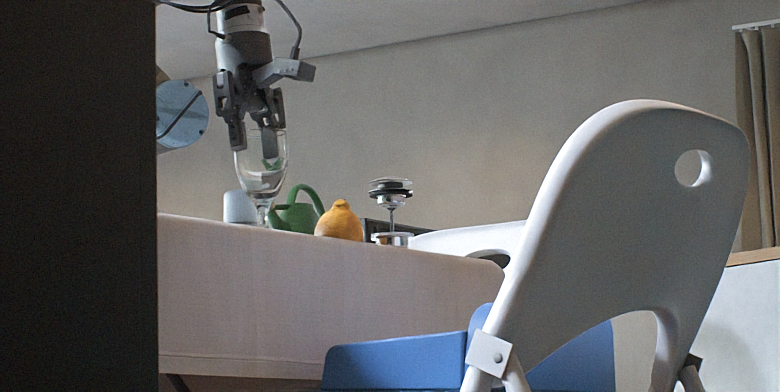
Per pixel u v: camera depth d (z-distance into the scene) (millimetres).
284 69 2489
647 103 2106
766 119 7713
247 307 2303
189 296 2217
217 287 2261
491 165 8480
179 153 9468
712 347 3207
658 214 2161
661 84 8069
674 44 8057
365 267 2517
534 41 8433
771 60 7681
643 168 2121
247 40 2516
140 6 1173
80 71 1117
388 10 8197
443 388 2184
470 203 8517
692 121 2173
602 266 2119
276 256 2363
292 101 9122
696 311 2380
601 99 8218
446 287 2672
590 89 8253
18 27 1075
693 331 2406
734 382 3159
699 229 2254
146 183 1160
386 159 8789
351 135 8912
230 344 2268
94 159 1119
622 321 6948
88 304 1101
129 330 1129
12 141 1062
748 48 7719
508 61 8494
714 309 3209
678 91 8022
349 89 8949
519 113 8433
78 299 1094
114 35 1146
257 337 2310
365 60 8918
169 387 3126
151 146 1168
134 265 1140
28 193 1068
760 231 7653
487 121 8518
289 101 9132
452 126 8615
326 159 8974
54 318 1075
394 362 2226
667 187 2159
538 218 2046
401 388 2217
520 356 2088
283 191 9089
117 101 1142
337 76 8995
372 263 2532
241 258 2307
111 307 1118
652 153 2126
